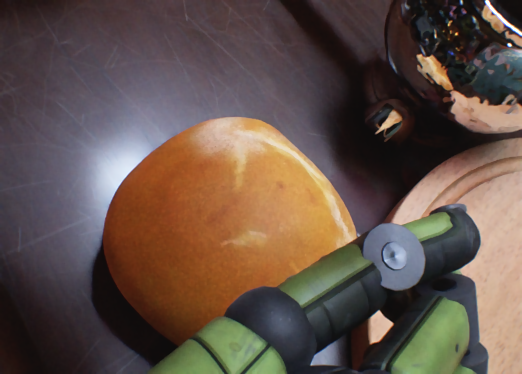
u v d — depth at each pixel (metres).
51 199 0.306
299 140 0.353
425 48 0.300
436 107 0.315
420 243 0.178
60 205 0.306
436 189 0.333
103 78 0.339
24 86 0.326
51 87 0.329
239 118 0.301
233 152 0.273
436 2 0.297
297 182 0.275
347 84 0.376
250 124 0.294
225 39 0.368
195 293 0.259
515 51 0.290
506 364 0.303
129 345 0.288
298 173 0.278
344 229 0.285
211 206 0.260
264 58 0.369
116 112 0.333
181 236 0.259
